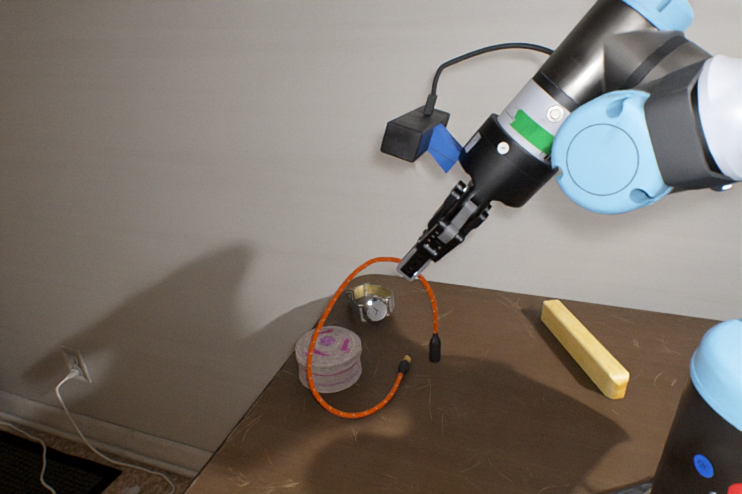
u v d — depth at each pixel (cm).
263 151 82.1
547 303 64.2
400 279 77.4
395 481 43.8
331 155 78.3
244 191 87.0
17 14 86.3
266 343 102.2
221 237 93.5
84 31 83.3
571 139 25.4
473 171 39.9
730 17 54.6
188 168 88.8
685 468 24.7
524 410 51.1
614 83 34.2
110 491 127.9
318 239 86.3
